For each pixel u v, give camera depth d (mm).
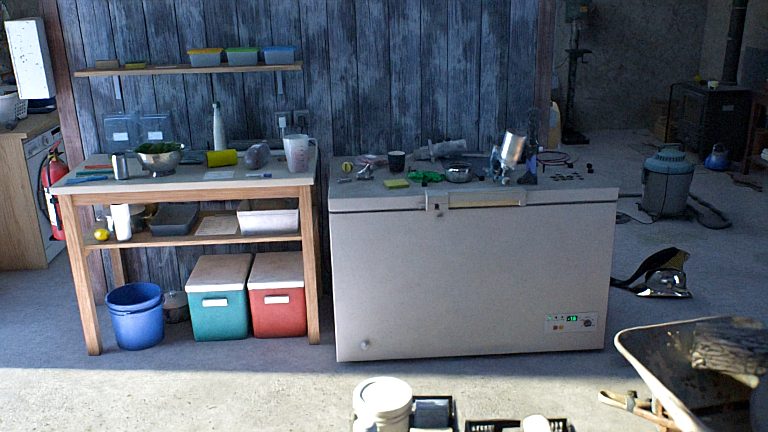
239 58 3548
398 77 3679
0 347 3599
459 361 3371
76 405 3101
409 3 3555
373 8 3552
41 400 3144
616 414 2951
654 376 2481
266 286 3508
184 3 3493
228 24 3538
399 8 3561
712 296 3959
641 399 3048
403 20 3582
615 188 3106
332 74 3655
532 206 3117
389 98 3714
